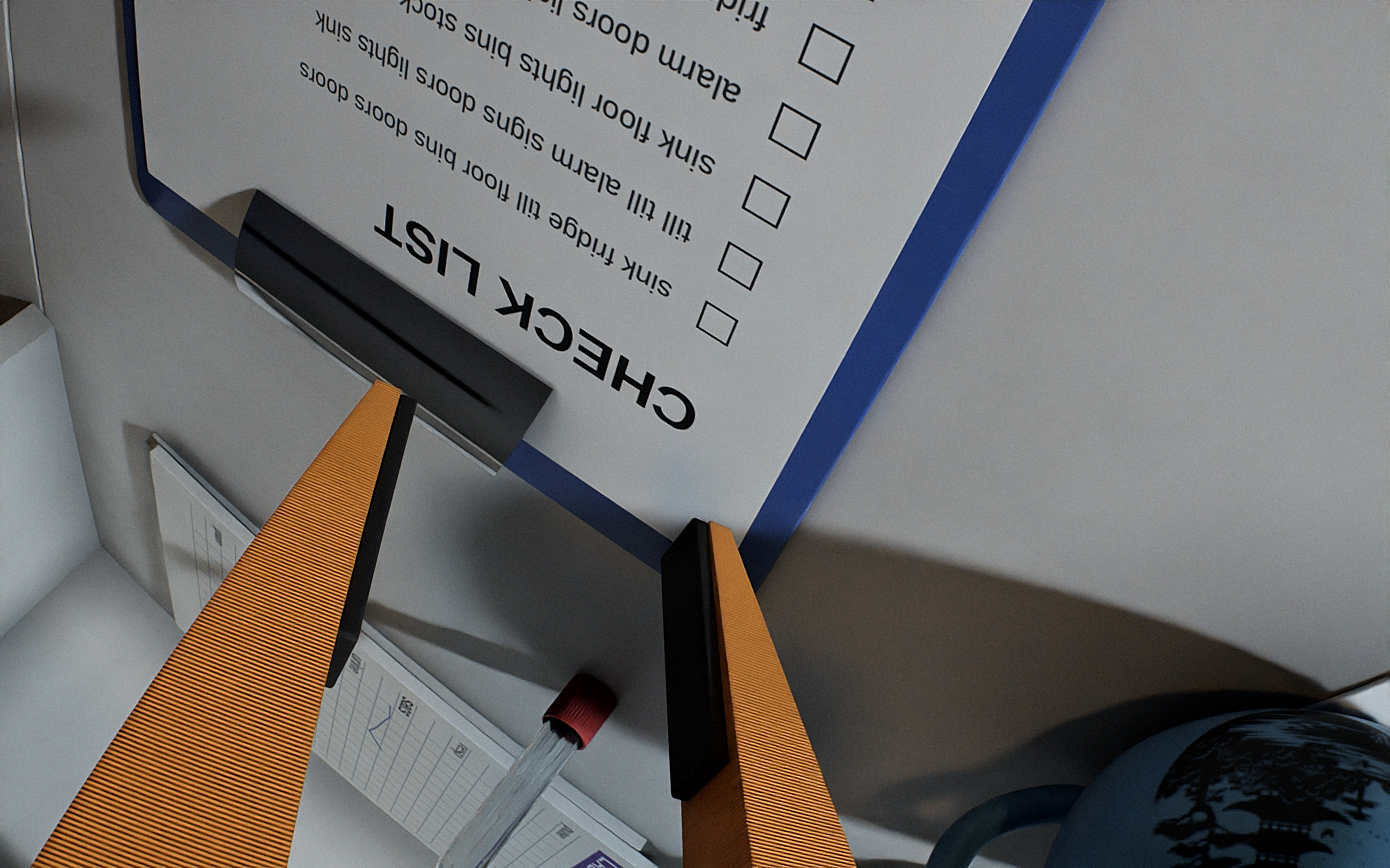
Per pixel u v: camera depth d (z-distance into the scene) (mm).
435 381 245
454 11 186
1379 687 171
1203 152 137
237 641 69
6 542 476
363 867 551
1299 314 142
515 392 239
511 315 231
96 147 298
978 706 237
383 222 235
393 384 250
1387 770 151
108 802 54
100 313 371
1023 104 144
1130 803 178
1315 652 176
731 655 99
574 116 187
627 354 219
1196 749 175
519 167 202
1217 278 147
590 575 288
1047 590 204
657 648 294
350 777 522
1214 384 157
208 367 342
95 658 547
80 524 544
